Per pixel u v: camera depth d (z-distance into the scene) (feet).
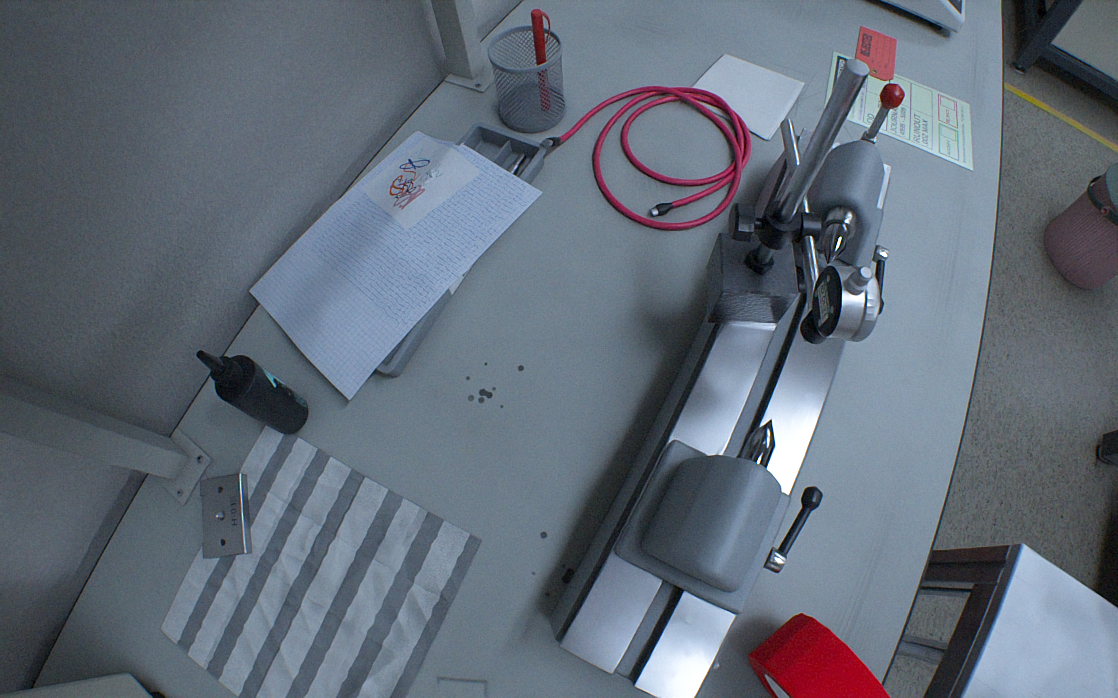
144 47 1.067
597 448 1.522
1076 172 5.249
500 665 1.301
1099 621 1.082
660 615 1.133
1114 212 3.781
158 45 1.099
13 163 0.892
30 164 0.931
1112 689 1.000
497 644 1.323
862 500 1.410
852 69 0.671
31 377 1.124
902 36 2.195
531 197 1.749
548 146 1.960
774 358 1.356
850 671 0.943
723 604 1.042
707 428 1.257
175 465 1.498
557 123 1.997
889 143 1.916
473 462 1.523
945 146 1.904
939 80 2.068
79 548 1.441
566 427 1.550
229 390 1.269
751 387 1.290
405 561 1.415
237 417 1.608
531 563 1.406
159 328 1.506
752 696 1.228
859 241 1.232
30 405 0.960
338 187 2.040
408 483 1.507
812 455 1.473
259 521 1.469
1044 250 4.824
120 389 1.436
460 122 2.038
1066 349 4.366
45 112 0.914
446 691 1.276
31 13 0.782
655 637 1.114
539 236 1.805
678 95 1.988
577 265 1.753
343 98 1.825
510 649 1.317
